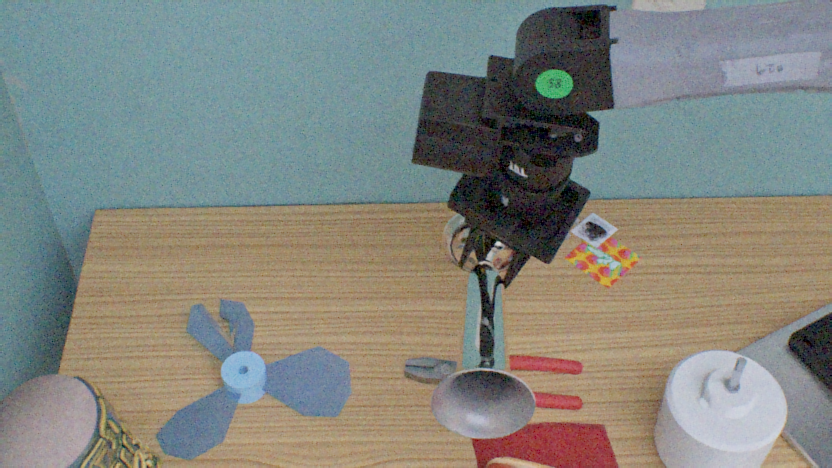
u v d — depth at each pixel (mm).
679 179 1195
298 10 1006
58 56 1035
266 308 1099
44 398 847
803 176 1199
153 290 1113
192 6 998
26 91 1066
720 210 1198
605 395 1032
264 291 1114
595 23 759
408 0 1002
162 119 1101
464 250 943
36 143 1119
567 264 1143
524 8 1014
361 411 1018
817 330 1062
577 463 982
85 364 1050
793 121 1135
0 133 1041
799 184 1208
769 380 932
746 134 1147
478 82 815
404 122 1117
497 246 976
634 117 1123
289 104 1093
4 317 1043
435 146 800
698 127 1137
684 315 1098
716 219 1188
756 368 940
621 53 723
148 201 1191
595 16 761
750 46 710
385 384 1038
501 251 982
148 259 1141
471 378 888
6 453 822
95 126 1105
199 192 1183
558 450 991
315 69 1060
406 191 1194
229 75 1061
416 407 1021
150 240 1159
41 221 1162
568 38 742
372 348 1067
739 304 1109
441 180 1183
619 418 1015
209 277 1125
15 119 1085
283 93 1081
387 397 1029
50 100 1076
